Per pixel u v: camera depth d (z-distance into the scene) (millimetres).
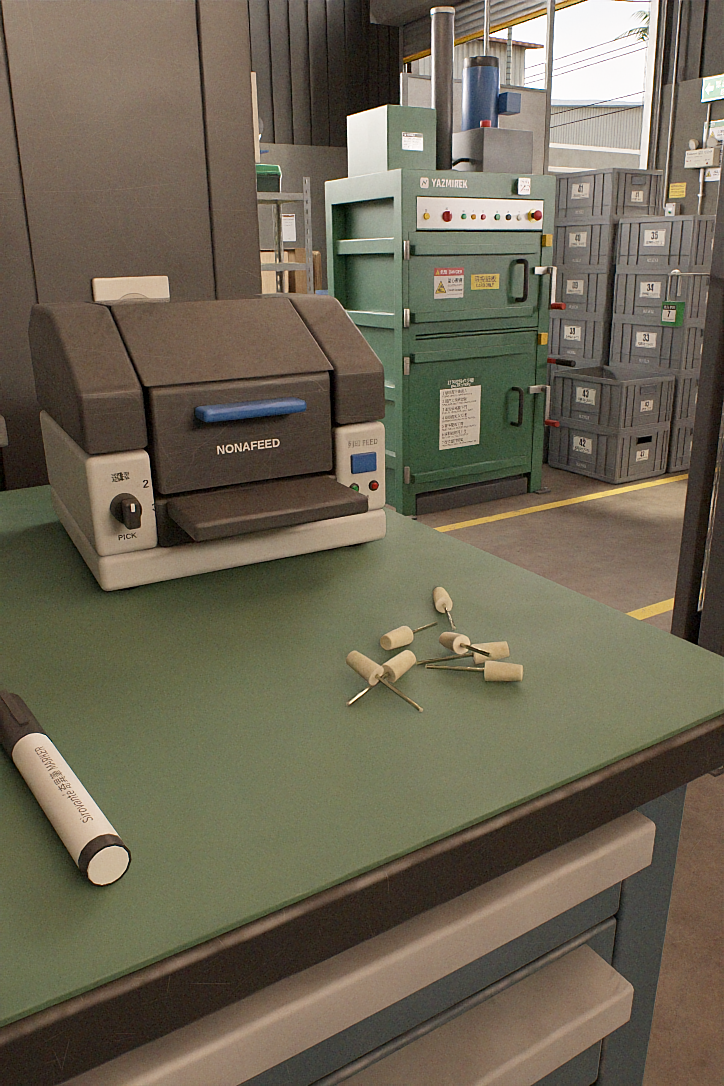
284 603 524
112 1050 255
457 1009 395
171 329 547
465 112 3563
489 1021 392
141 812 327
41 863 299
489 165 3468
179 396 514
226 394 528
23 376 874
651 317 4171
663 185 6804
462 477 3702
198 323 559
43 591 550
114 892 285
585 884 359
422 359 3382
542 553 3160
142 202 889
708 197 6471
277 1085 343
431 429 3540
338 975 299
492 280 3490
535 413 3826
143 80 855
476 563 585
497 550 3201
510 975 413
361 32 9932
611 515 3600
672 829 450
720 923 1397
